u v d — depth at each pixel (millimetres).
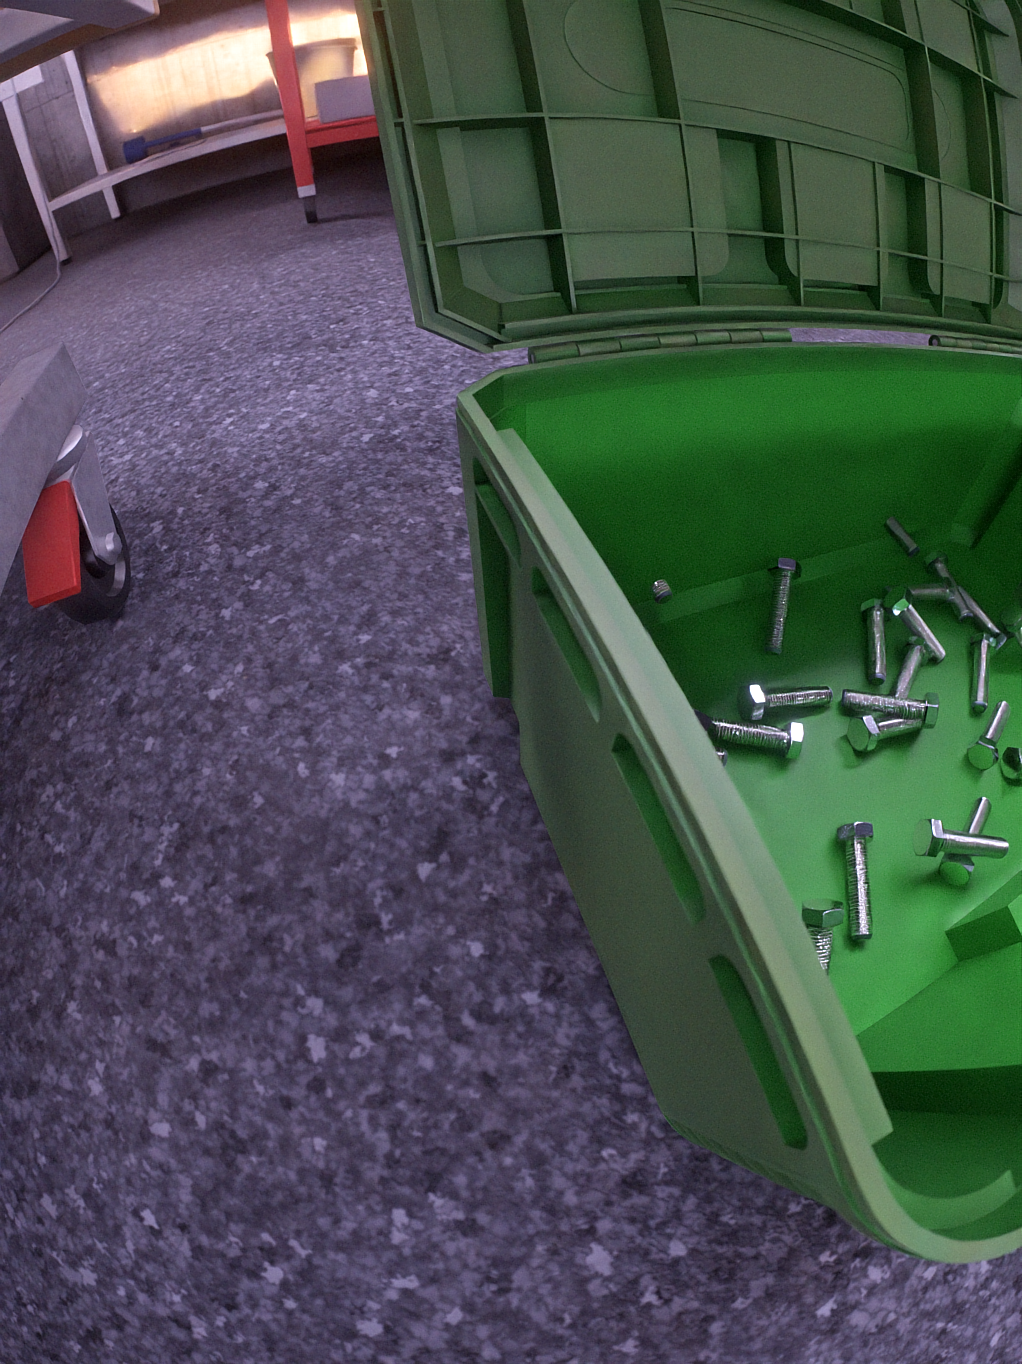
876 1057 172
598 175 180
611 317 210
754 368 216
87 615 346
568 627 164
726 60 162
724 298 226
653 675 134
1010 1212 60
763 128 185
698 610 354
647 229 196
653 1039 184
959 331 243
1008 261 240
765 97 175
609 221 193
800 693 306
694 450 256
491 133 172
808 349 213
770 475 285
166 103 1294
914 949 238
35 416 268
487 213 193
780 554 348
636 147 175
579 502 263
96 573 353
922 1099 132
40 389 273
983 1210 65
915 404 266
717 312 218
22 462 255
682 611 352
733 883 98
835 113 182
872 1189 65
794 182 191
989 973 179
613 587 149
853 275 226
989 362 240
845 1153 70
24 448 257
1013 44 128
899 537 349
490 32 143
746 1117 111
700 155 180
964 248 224
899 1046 169
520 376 194
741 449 263
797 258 216
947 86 167
